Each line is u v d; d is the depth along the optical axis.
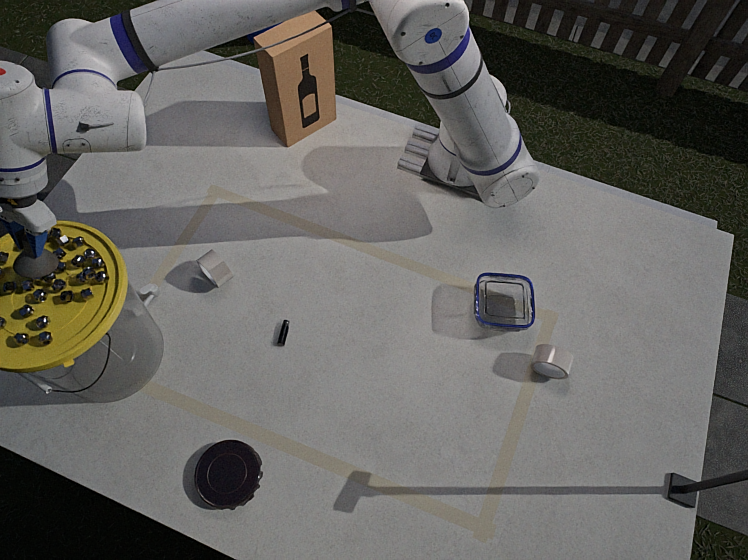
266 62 1.523
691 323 1.548
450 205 1.704
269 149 1.783
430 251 1.630
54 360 1.060
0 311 1.115
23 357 1.069
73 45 0.954
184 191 1.701
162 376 1.441
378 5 0.938
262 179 1.729
